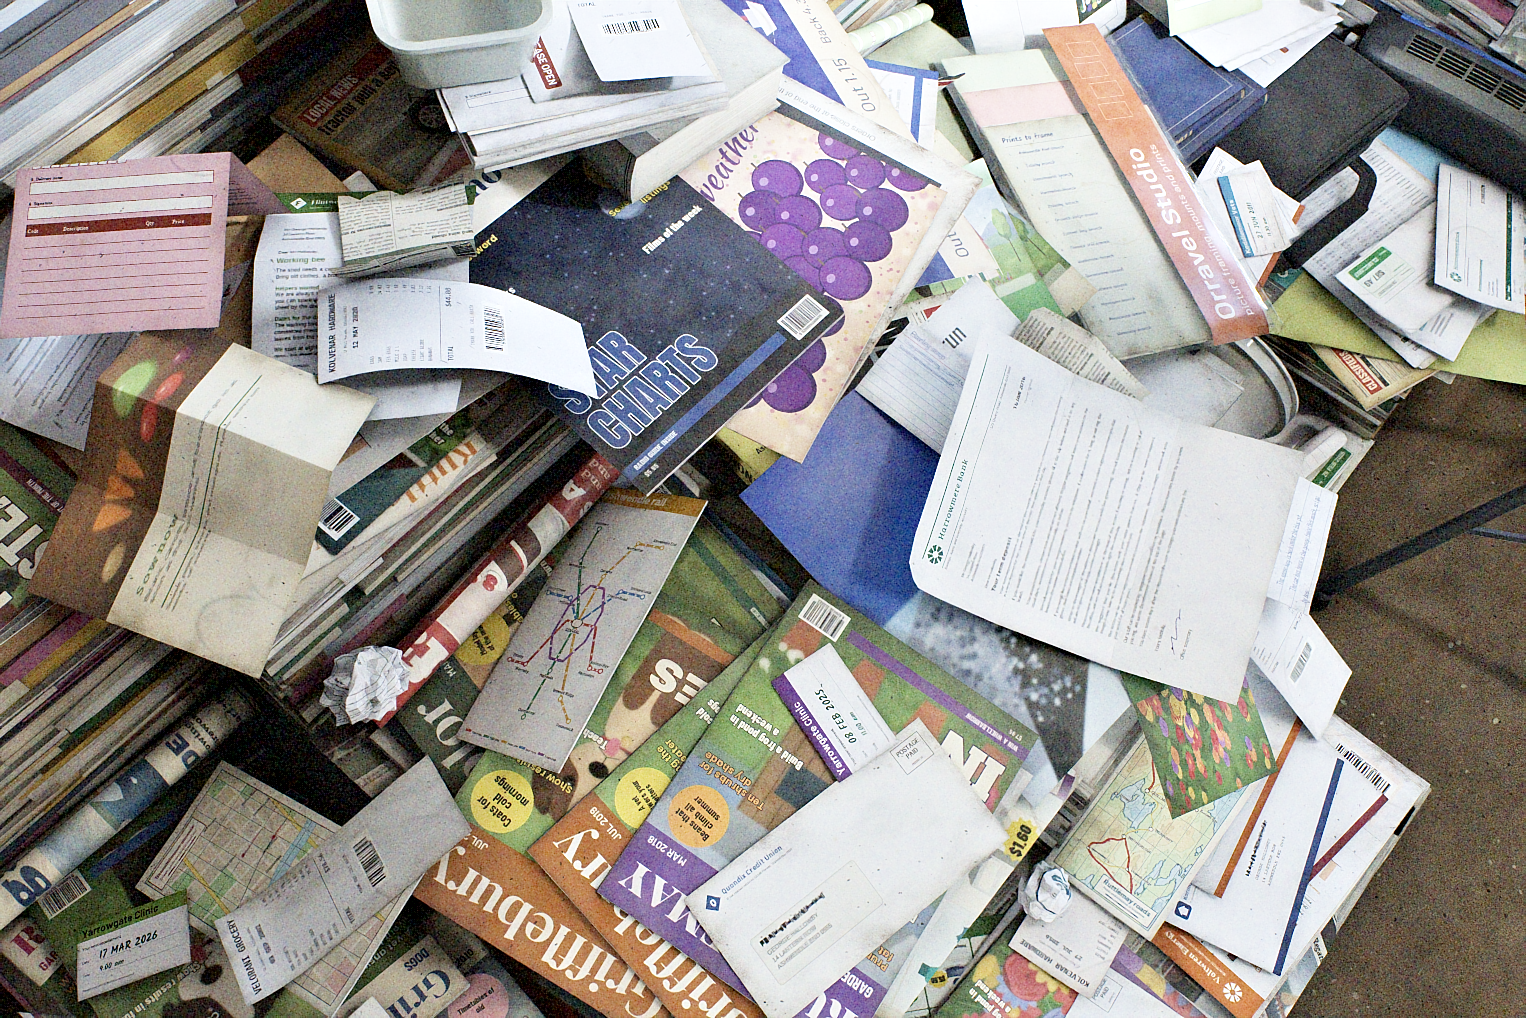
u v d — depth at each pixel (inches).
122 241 36.58
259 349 38.68
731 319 41.47
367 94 43.83
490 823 40.51
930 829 41.70
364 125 43.32
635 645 42.63
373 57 44.46
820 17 48.84
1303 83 62.34
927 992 49.06
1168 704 44.87
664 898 40.21
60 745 41.28
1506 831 55.91
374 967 41.78
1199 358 53.31
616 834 40.72
